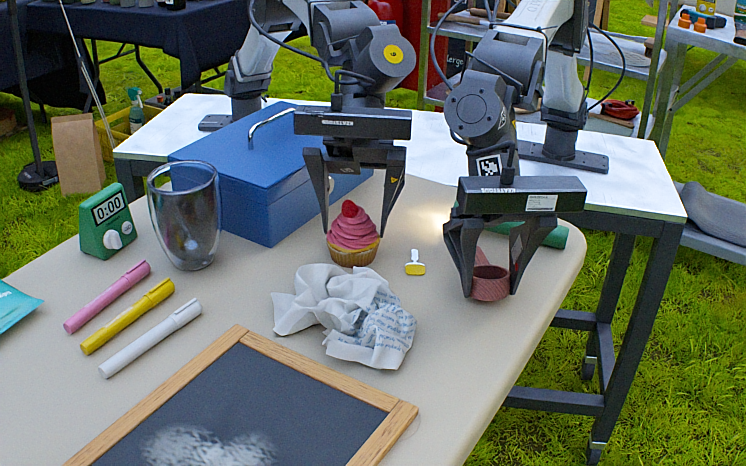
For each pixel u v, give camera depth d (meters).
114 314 0.692
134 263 0.779
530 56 0.662
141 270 0.742
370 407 0.580
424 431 0.566
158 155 1.178
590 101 2.384
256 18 0.958
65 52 2.854
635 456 1.398
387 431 0.551
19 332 0.654
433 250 0.820
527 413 1.523
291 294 0.721
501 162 0.668
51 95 3.268
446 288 0.752
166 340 0.660
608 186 1.104
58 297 0.713
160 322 0.684
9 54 2.582
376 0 2.373
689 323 1.812
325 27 0.759
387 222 0.877
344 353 0.624
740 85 4.075
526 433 1.490
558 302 0.752
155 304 0.701
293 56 4.085
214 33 2.175
